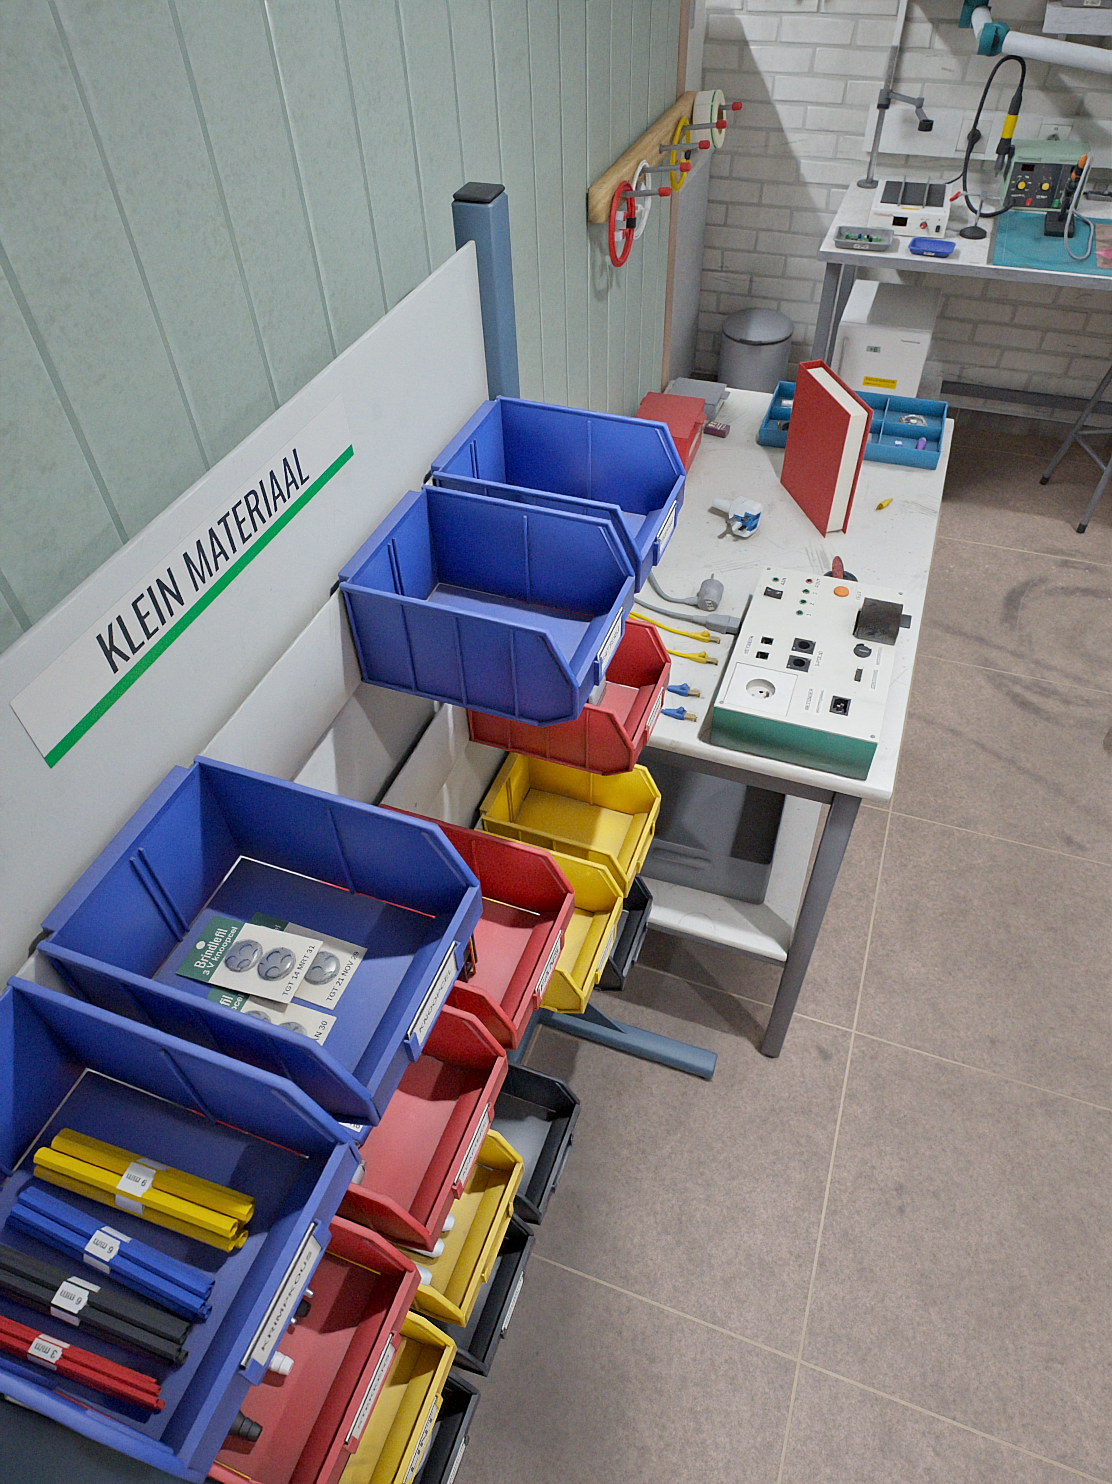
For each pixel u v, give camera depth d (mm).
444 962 555
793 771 1265
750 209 3252
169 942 616
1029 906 2090
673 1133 1777
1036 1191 1688
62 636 497
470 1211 958
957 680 2585
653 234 1673
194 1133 539
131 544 530
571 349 1414
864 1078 1837
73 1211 500
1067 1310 1561
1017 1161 1724
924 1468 1426
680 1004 1955
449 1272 920
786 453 1687
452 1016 742
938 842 2216
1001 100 2809
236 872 662
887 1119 1782
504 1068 775
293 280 760
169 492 682
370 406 732
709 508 1686
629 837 1264
